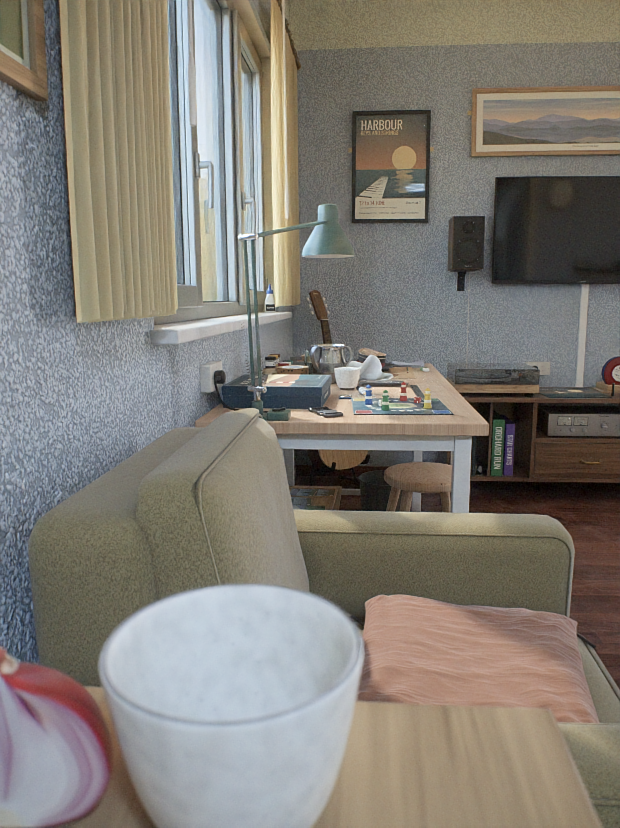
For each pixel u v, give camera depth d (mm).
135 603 684
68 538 680
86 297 859
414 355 3560
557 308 3444
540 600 1204
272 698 235
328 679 219
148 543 691
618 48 3179
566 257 3319
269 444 1007
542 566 1193
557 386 3518
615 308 3415
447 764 236
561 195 3266
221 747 161
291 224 2979
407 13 3244
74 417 926
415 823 209
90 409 979
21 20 748
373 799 220
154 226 1063
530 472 3149
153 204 1056
